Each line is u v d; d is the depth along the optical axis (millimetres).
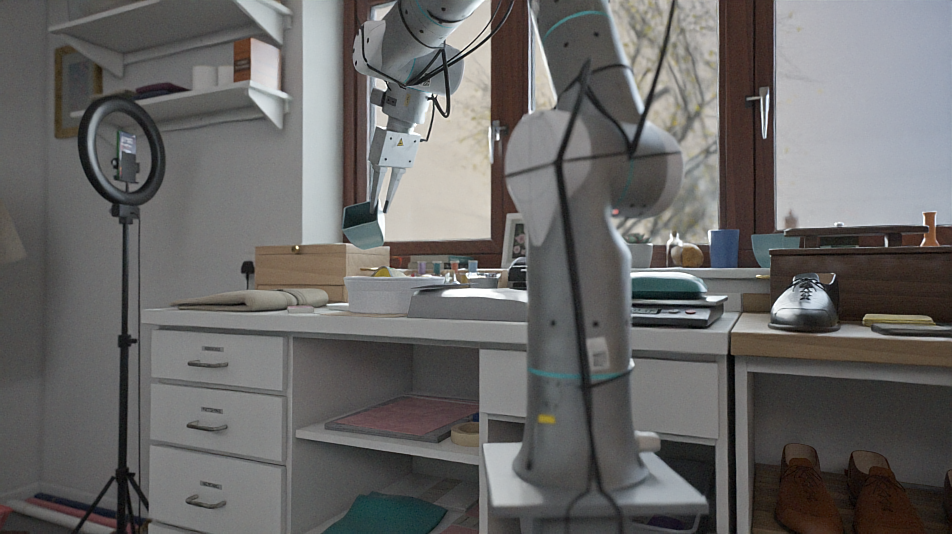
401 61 1119
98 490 2548
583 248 663
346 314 1314
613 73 750
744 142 1683
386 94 1313
